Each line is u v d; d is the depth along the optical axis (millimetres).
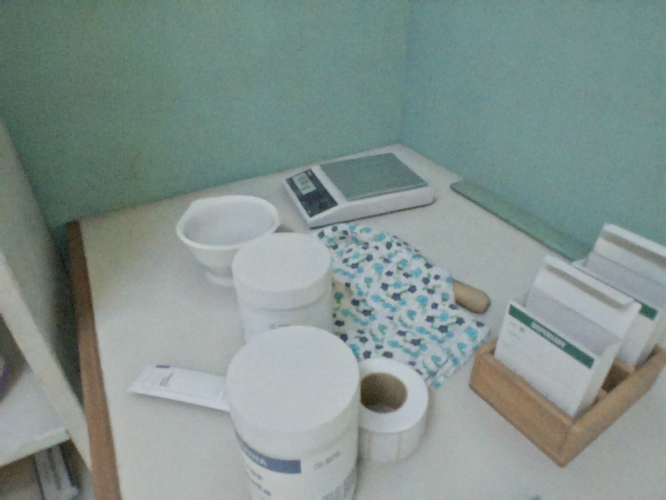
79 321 485
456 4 655
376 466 347
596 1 484
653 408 384
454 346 435
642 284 363
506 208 640
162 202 697
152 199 703
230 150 722
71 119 599
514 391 355
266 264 367
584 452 353
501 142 652
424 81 762
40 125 586
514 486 333
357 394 269
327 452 264
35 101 570
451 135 741
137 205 691
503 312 483
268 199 697
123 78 603
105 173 652
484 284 521
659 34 441
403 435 332
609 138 513
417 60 763
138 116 635
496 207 643
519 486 333
